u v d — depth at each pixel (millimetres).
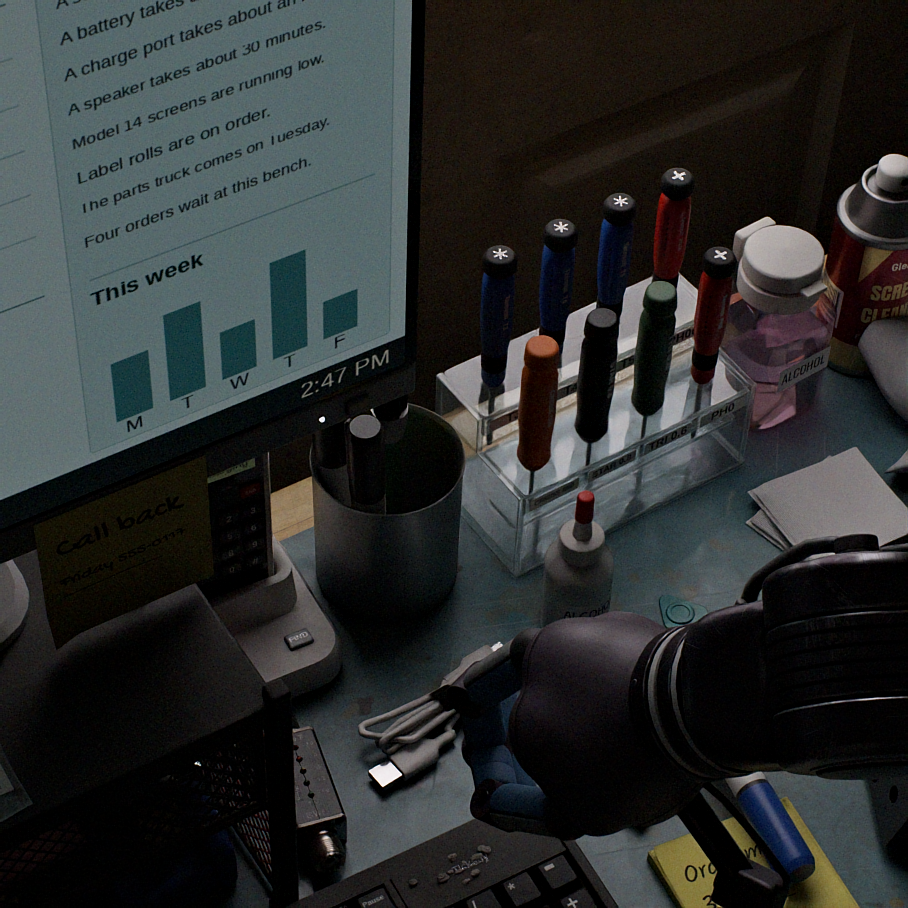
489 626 1199
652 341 1177
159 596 999
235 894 1089
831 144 1688
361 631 1195
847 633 791
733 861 933
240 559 1143
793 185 1711
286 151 867
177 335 900
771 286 1228
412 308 967
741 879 932
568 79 1486
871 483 1256
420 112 893
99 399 899
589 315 1149
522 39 1438
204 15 802
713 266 1169
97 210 835
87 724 959
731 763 843
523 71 1458
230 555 1134
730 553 1237
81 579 963
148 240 858
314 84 852
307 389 963
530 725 901
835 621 793
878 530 1233
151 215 851
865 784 1140
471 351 1618
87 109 801
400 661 1183
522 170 1533
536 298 1624
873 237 1254
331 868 1091
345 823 1095
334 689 1170
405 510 1240
